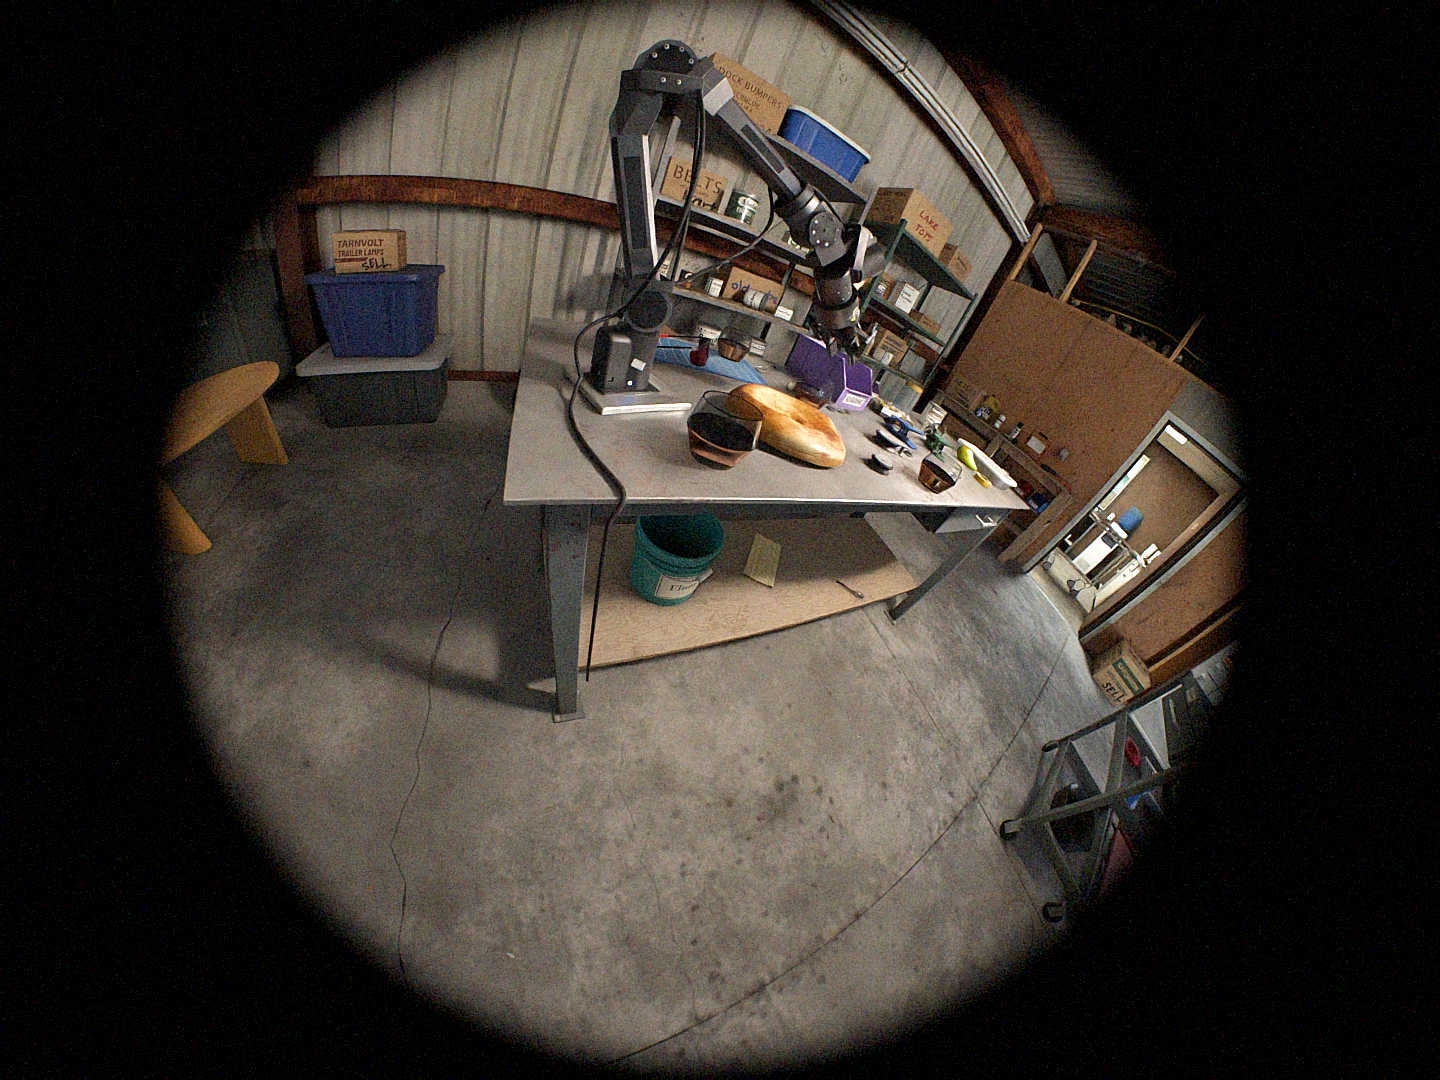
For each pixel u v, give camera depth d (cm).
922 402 386.0
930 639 156.2
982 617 187.9
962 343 325.4
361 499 107.2
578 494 30.0
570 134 117.4
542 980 37.3
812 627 138.9
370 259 91.3
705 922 56.0
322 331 129.5
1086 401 207.0
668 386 55.9
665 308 38.6
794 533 145.4
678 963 47.3
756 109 96.8
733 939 53.7
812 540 146.1
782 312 186.2
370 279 92.5
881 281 202.0
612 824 69.0
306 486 98.9
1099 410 197.4
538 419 36.8
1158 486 279.9
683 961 47.8
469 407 175.5
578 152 126.2
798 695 113.3
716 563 117.8
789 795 86.3
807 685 117.4
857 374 91.8
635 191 28.6
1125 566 299.6
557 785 71.8
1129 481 323.5
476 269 154.8
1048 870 71.8
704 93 20.8
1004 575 248.9
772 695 110.7
